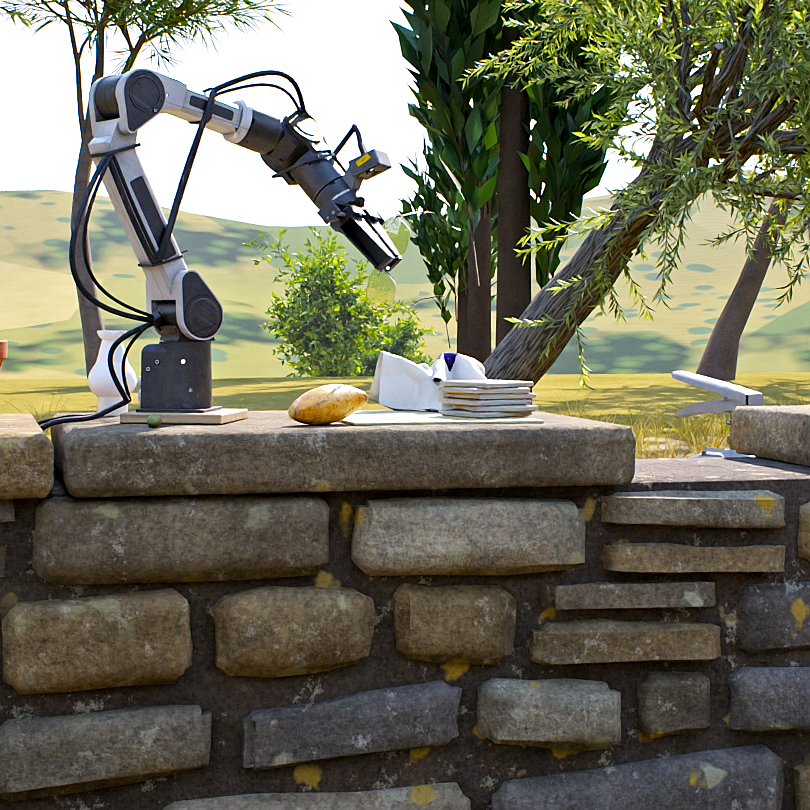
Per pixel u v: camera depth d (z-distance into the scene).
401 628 2.062
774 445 2.467
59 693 1.973
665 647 2.132
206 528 1.970
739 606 2.188
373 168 2.178
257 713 2.020
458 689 2.080
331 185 2.197
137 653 1.956
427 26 16.072
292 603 2.000
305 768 2.052
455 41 16.230
